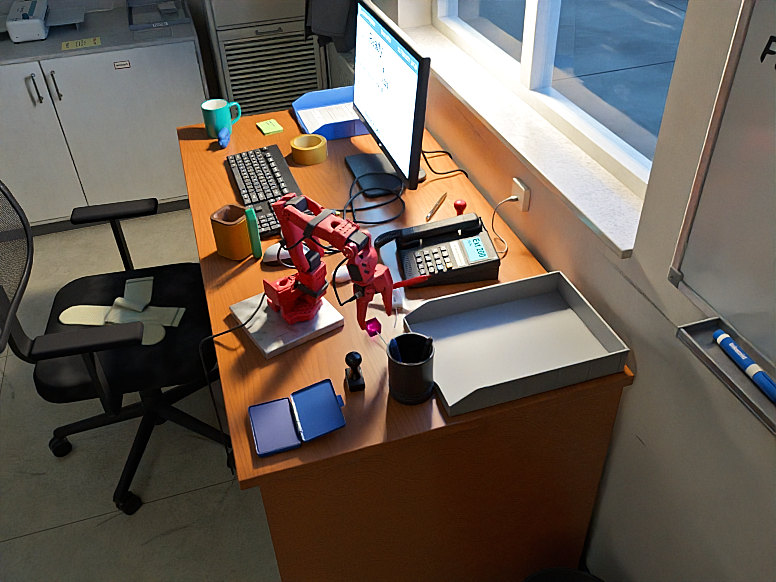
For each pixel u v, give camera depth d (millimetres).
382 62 1704
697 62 965
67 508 1972
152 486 2022
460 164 1926
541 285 1428
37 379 1719
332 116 2170
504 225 1664
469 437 1235
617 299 1292
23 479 2057
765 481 1010
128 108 2893
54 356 1529
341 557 1335
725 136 924
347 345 1348
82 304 1924
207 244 1643
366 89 1861
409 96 1553
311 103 2232
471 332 1357
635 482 1370
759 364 945
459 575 1514
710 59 940
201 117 3007
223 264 1577
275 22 3085
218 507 1958
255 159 1926
